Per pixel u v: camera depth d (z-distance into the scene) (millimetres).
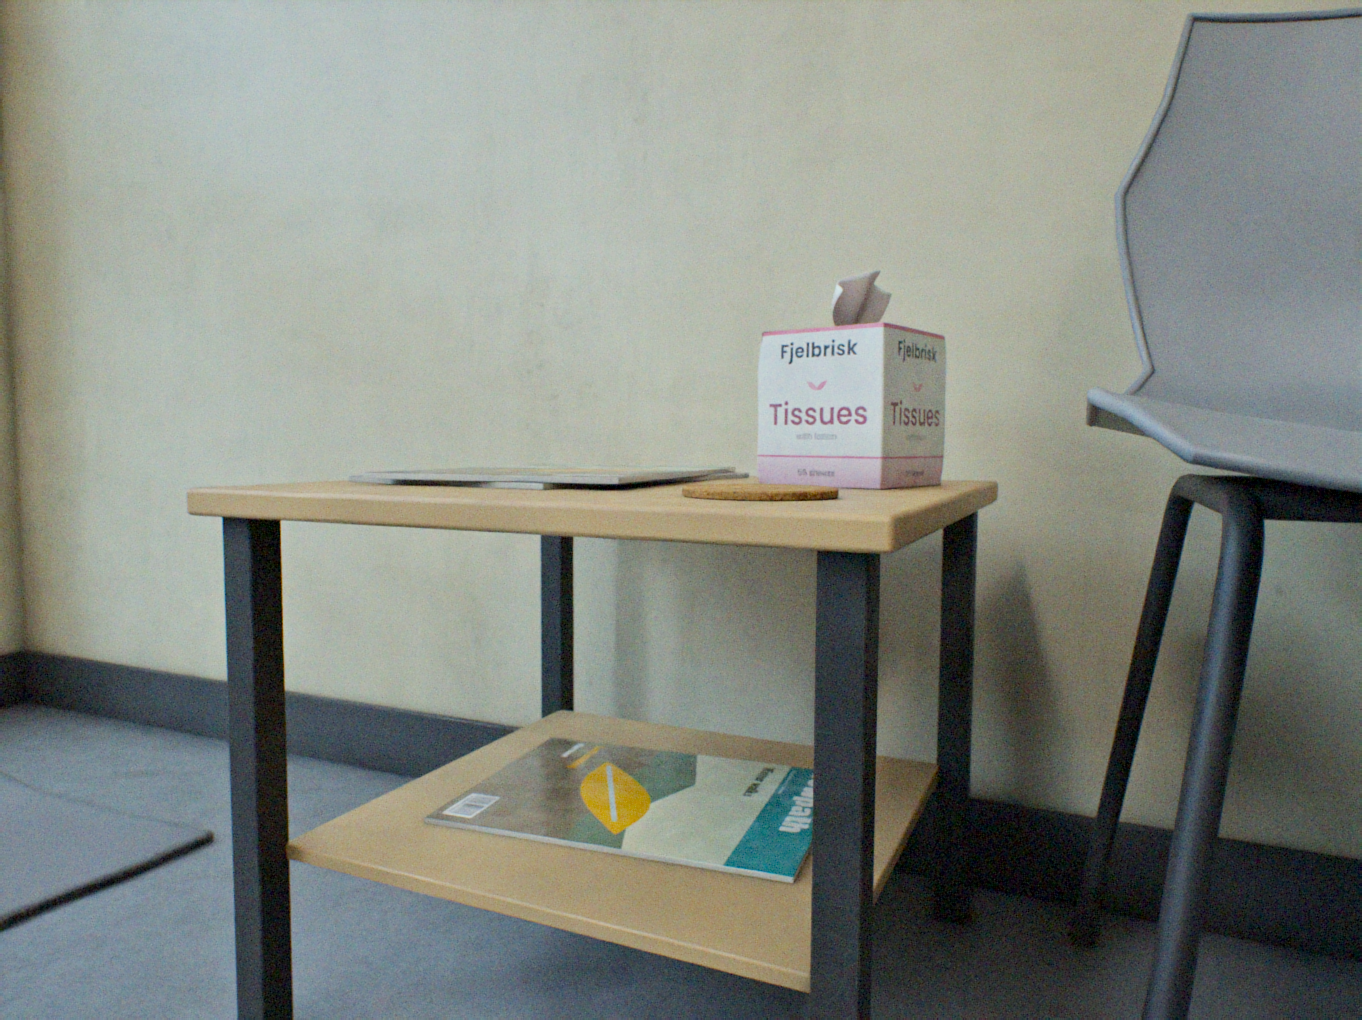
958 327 917
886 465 683
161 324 1385
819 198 966
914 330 709
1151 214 737
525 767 832
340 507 586
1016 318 894
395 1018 716
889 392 681
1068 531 888
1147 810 875
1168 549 691
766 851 664
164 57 1346
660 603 1073
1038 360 889
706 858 652
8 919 848
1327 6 778
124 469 1441
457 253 1158
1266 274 719
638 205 1051
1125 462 863
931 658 949
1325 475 324
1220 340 717
